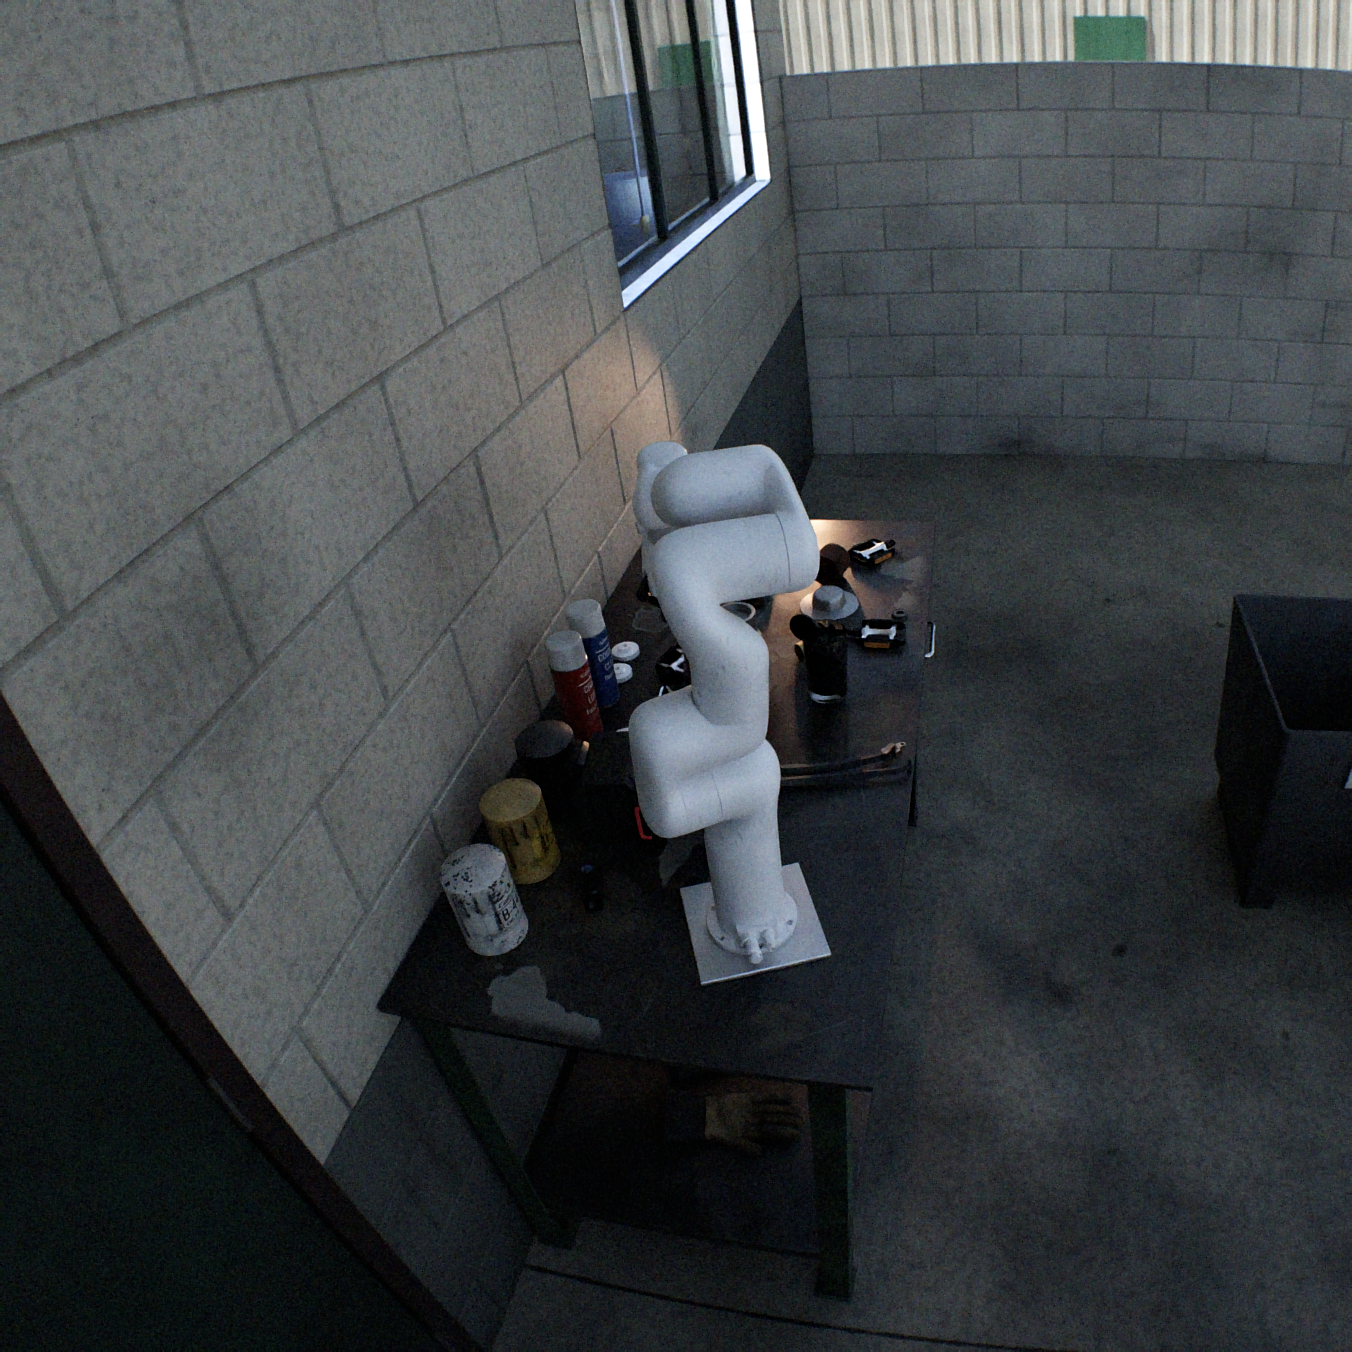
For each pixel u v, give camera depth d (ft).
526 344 5.560
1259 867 6.886
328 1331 3.745
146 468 2.891
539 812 4.641
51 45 2.279
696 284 8.920
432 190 4.437
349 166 3.785
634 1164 5.696
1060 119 11.917
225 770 3.323
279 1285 3.455
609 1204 5.483
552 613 6.098
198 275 3.033
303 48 3.384
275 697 3.590
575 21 5.896
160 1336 2.787
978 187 12.767
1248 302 12.558
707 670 3.298
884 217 13.369
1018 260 13.205
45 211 2.385
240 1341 3.186
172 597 3.043
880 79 12.247
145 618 2.928
